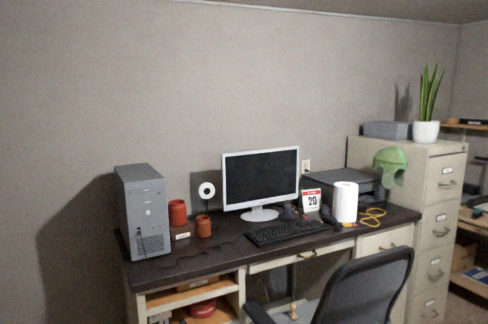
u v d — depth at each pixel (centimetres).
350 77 243.1
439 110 291.6
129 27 175.2
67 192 178.7
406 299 218.8
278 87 219.7
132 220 143.5
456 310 255.2
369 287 121.6
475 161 282.2
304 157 240.3
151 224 147.4
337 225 177.8
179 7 183.6
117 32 173.3
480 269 270.1
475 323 240.6
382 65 253.7
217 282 158.8
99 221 188.8
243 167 185.2
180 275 138.2
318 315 119.2
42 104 165.7
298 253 166.8
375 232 188.5
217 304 172.3
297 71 223.3
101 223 189.5
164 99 190.3
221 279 161.2
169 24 183.2
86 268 191.1
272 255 156.5
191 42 190.2
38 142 168.3
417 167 200.6
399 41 256.0
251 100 213.4
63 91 168.4
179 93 193.2
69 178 177.7
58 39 163.0
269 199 196.5
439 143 209.1
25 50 158.4
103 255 193.6
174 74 189.8
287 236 167.8
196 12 188.0
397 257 122.3
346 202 183.3
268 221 191.0
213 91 201.5
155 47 182.6
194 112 199.2
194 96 197.2
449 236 218.7
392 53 255.4
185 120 197.9
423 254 210.7
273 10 207.2
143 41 179.4
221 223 189.8
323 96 236.4
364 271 116.5
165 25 182.4
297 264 241.2
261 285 247.5
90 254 190.4
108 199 188.4
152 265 140.1
